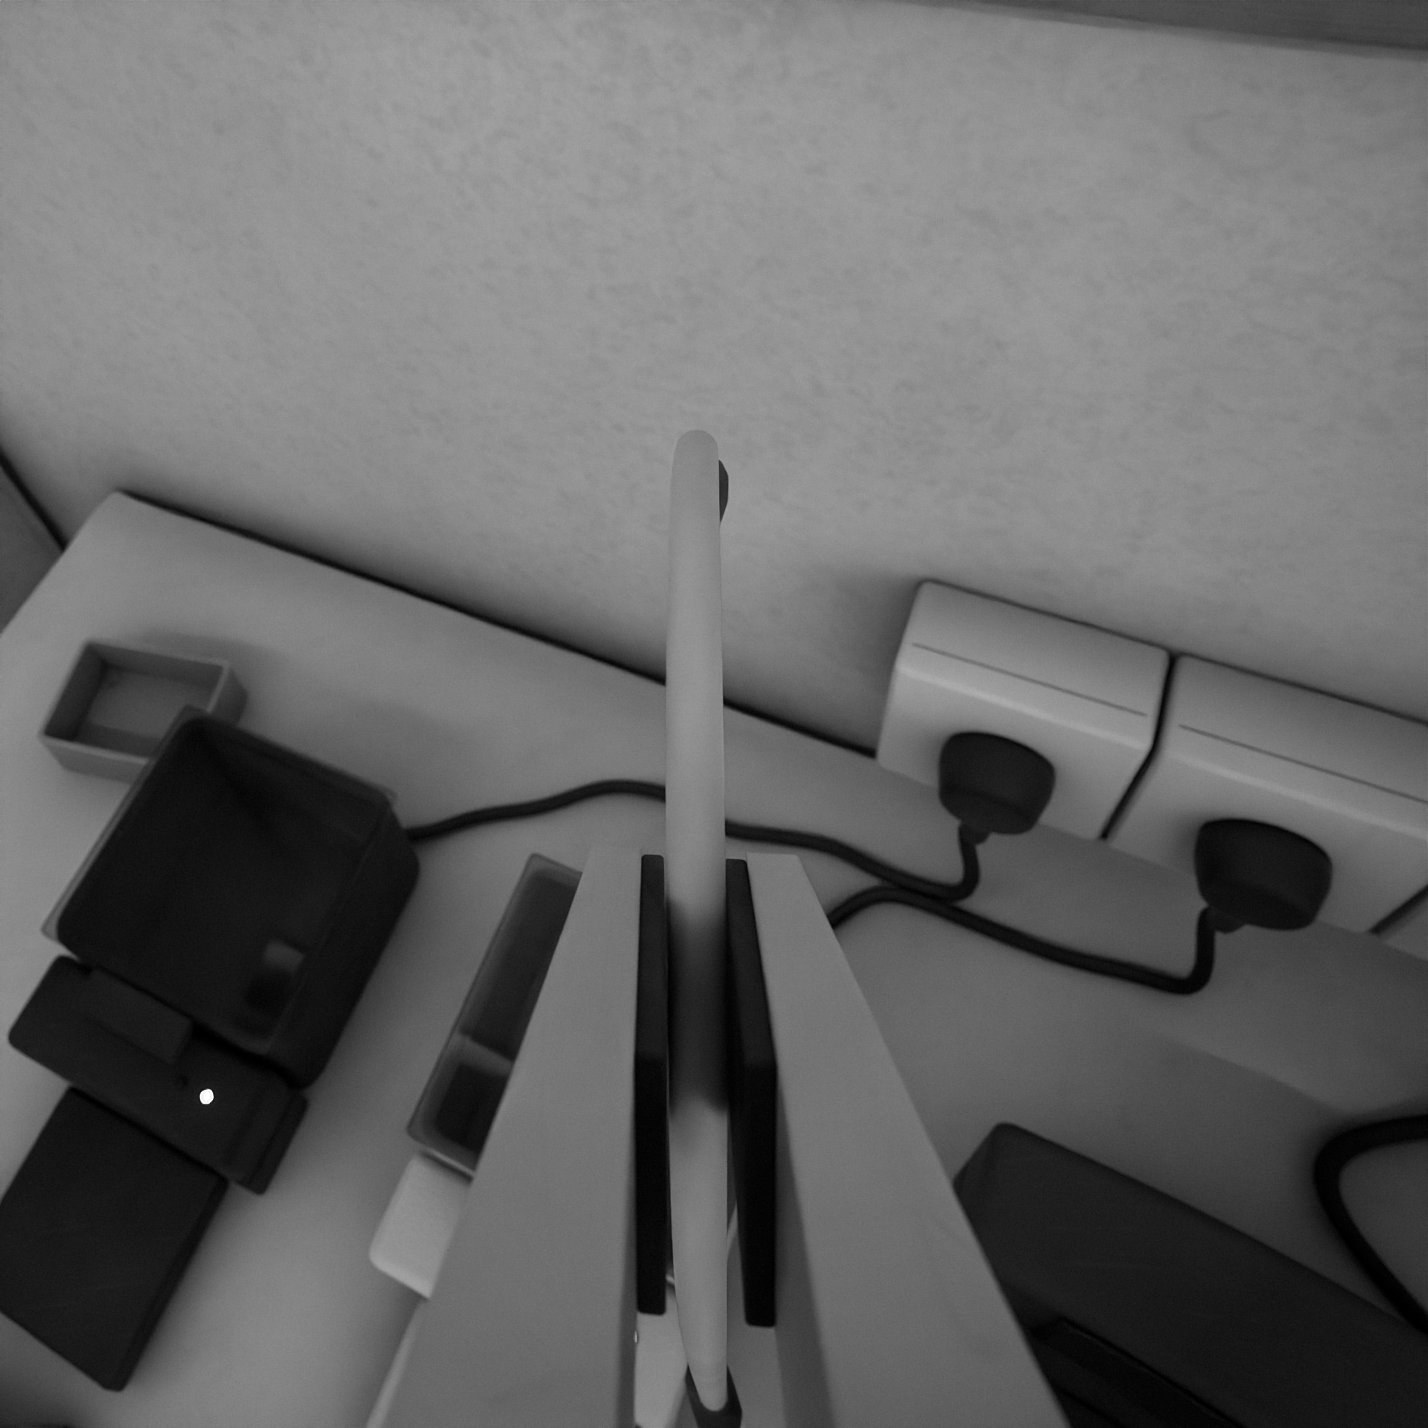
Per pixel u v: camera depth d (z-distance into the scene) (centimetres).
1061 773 45.9
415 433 57.3
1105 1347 36.8
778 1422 44.3
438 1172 45.7
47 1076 56.4
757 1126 8.4
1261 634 41.8
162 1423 47.6
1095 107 30.7
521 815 59.2
